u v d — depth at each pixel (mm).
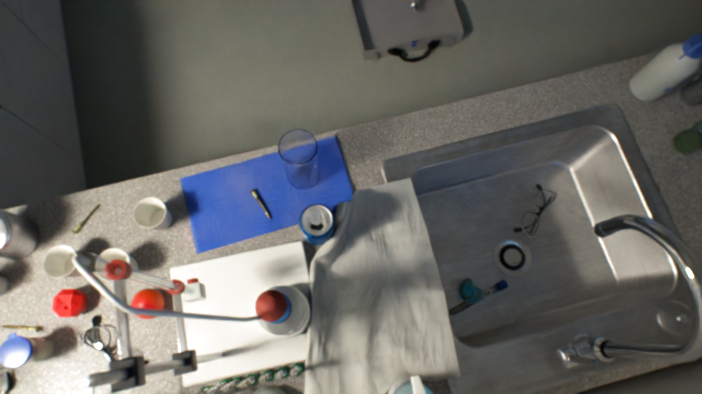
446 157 1004
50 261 891
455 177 1113
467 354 899
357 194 969
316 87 2055
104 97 2027
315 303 880
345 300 915
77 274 905
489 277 1110
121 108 2015
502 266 1117
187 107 2021
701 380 938
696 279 585
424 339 905
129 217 961
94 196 972
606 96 1050
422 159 1002
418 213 971
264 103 2031
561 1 2189
